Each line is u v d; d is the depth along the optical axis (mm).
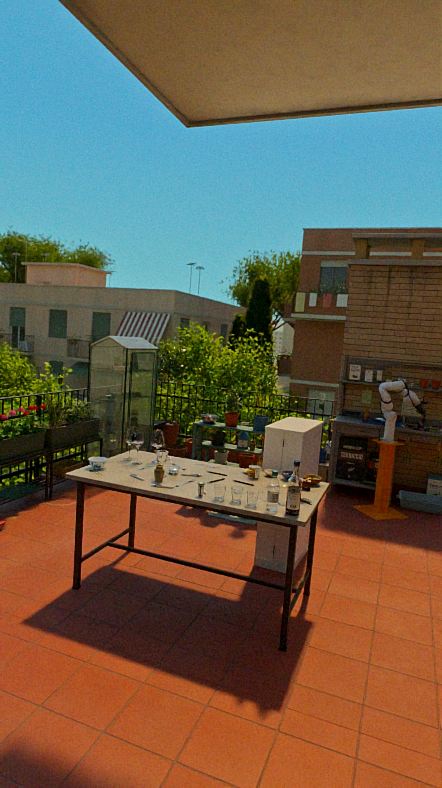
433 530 4685
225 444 5201
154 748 2000
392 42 2171
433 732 2194
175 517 4528
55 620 2816
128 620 2868
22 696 2226
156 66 2511
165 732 2084
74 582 3165
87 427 5273
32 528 4052
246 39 2228
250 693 2351
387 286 5590
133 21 2159
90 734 2046
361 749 2072
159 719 2152
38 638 2644
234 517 4620
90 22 2172
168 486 2917
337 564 3805
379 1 1921
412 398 5024
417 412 5578
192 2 2007
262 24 2114
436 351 5462
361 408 5796
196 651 2633
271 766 1957
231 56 2372
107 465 3306
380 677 2534
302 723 2189
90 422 5308
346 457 5579
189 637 2750
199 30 2188
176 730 2099
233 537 4172
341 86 2572
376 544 4249
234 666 2536
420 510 5214
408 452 5161
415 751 2083
